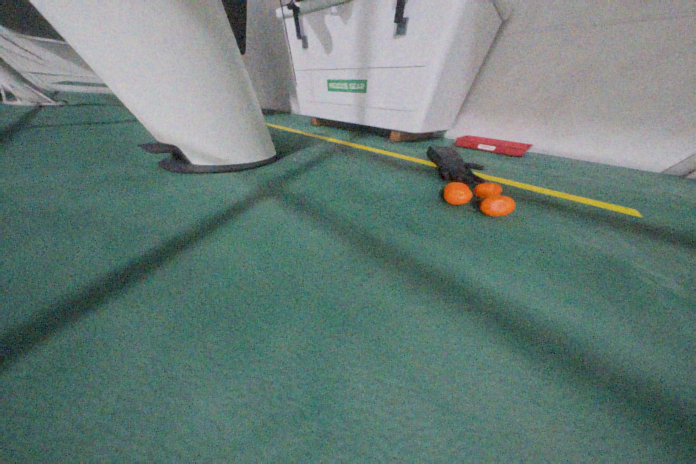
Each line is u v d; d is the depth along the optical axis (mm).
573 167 701
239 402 110
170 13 245
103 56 256
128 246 209
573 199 422
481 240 265
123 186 328
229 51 318
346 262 211
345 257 218
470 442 103
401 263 216
